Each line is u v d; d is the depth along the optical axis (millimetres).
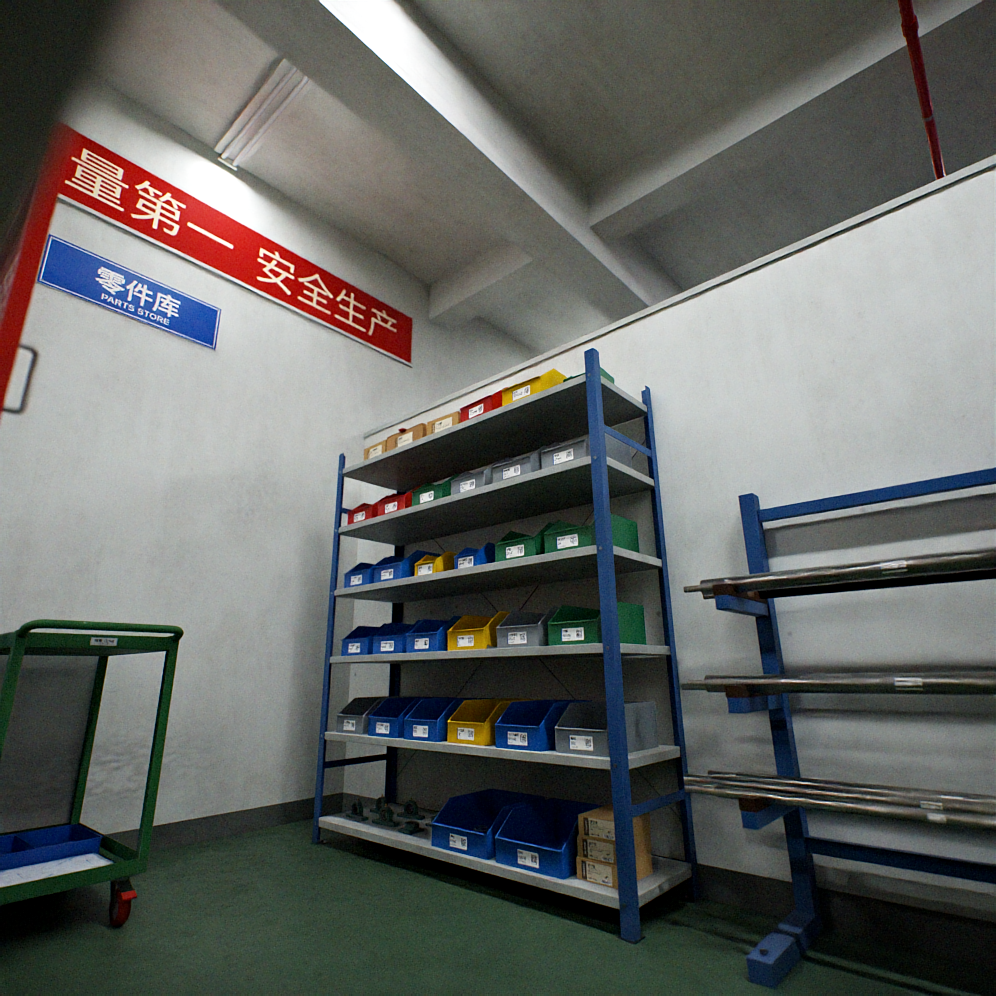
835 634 1842
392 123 2748
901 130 3385
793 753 1808
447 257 4372
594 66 3009
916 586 1731
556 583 2591
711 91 3145
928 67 2715
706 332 2366
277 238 3671
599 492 2004
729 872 1892
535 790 2438
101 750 2464
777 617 1964
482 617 2553
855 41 2774
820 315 2082
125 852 1971
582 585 2499
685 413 2351
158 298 3028
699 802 2003
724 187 3769
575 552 2021
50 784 2318
